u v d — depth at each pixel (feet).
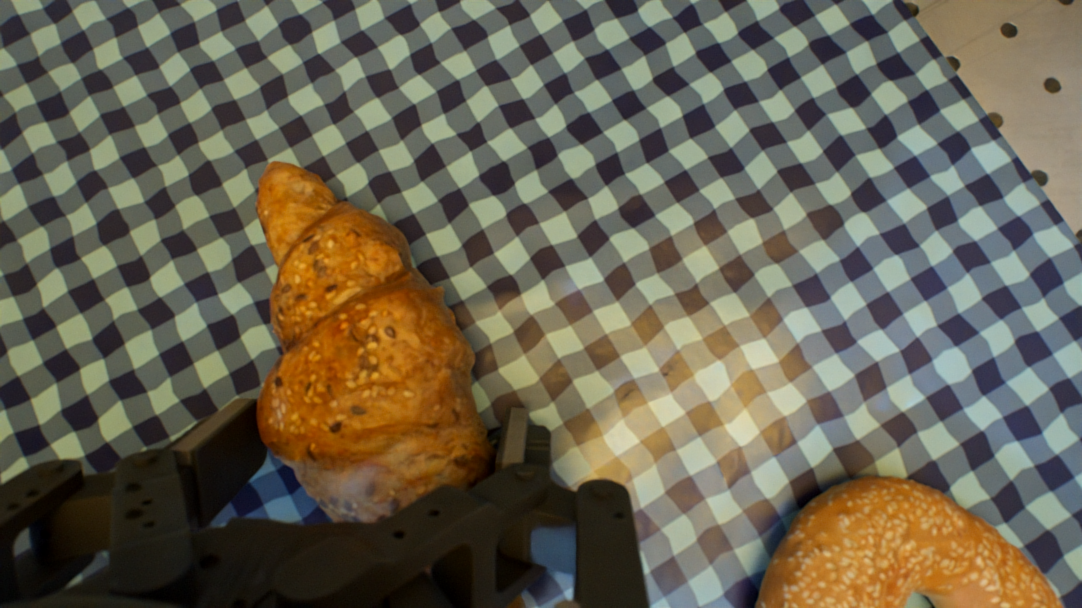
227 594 0.360
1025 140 0.738
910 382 0.692
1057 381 0.689
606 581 0.375
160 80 0.767
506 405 0.692
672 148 0.741
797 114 0.745
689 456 0.681
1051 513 0.667
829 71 0.754
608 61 0.761
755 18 0.767
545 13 0.773
